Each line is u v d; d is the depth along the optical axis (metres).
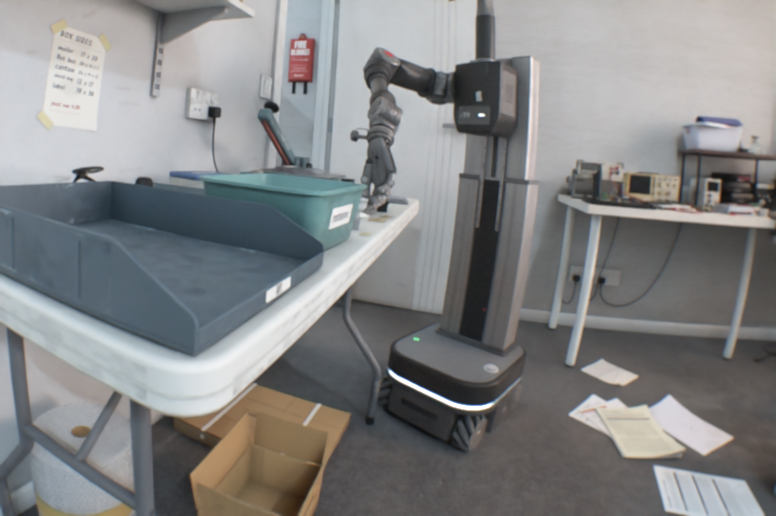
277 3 1.703
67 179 0.854
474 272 1.314
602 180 1.666
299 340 1.824
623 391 1.237
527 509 0.767
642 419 1.026
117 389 0.249
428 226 2.220
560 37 2.018
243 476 0.878
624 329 1.801
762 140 1.480
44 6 0.757
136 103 1.032
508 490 0.846
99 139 0.930
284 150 1.305
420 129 2.251
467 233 1.349
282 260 0.460
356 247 0.581
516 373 1.134
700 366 1.299
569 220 1.895
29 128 0.758
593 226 1.487
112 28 0.932
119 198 0.589
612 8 1.879
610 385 1.297
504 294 1.219
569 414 1.149
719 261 1.580
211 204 0.522
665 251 1.733
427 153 2.232
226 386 0.248
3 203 0.433
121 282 0.261
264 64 1.646
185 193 0.539
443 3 2.194
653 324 1.726
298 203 0.490
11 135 0.722
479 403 1.021
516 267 1.196
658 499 0.685
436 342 1.312
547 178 2.051
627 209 1.382
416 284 2.236
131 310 0.257
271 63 1.701
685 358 1.397
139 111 1.045
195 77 1.249
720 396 1.050
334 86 2.517
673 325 1.671
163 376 0.232
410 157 2.273
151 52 1.064
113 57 0.946
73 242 0.281
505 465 0.948
